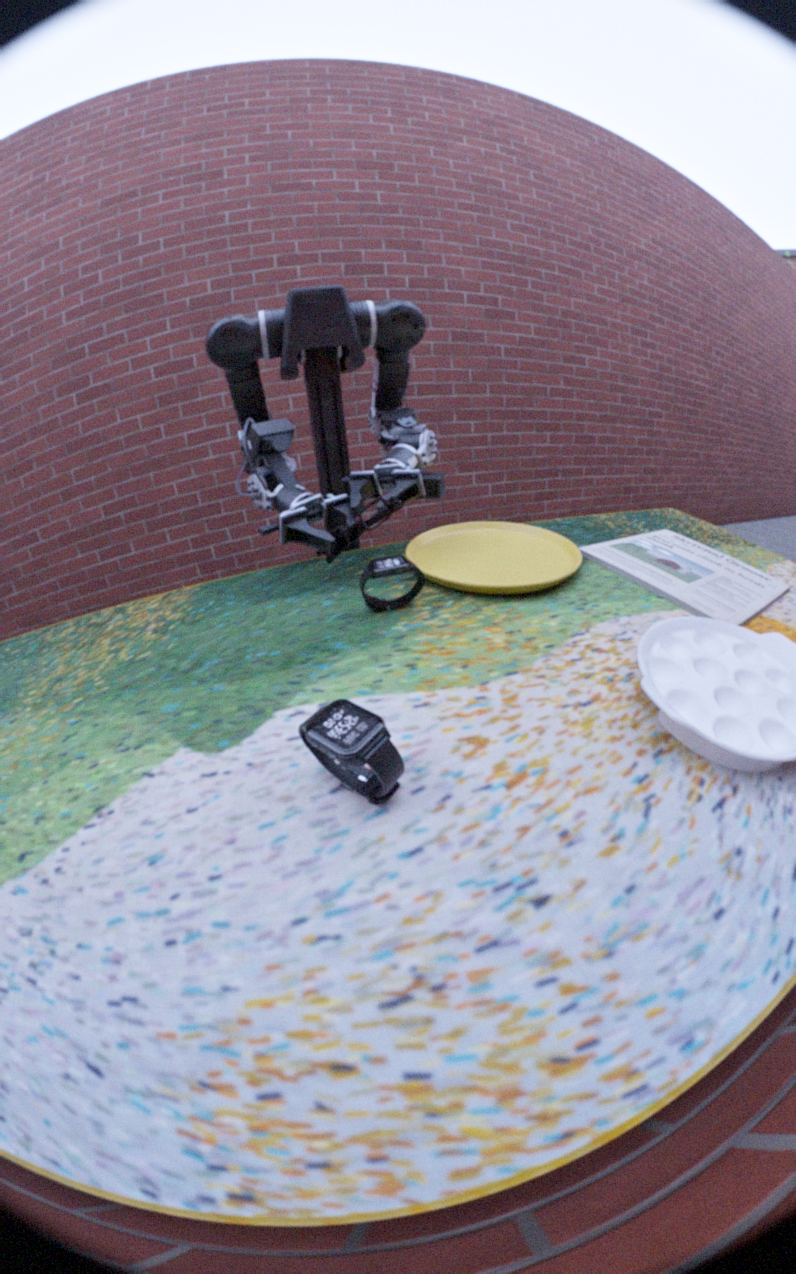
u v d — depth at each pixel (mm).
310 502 556
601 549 587
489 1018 128
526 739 289
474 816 237
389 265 1404
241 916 181
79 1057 79
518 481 2231
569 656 373
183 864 208
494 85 741
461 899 189
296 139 863
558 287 1642
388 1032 126
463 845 219
